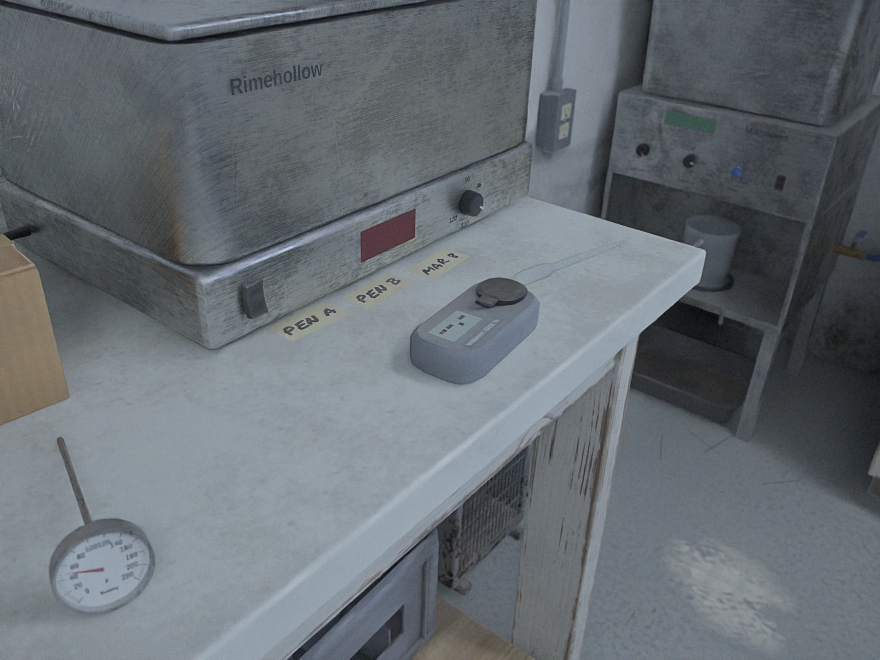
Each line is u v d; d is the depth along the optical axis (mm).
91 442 493
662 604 1462
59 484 460
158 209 535
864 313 2105
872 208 1995
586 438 873
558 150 1721
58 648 366
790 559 1568
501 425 535
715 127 1641
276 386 551
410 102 645
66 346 587
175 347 590
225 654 378
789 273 1884
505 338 575
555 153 1715
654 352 2216
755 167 1621
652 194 2027
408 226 698
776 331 1727
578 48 1641
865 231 1894
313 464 482
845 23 1453
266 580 404
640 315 682
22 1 542
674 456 1831
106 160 553
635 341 818
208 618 383
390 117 632
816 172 1551
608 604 1458
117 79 506
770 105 1591
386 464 484
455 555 1405
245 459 484
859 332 2132
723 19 1581
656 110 1705
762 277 1925
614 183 1860
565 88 1603
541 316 648
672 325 2353
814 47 1500
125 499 451
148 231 554
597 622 1423
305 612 421
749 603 1471
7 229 760
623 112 1754
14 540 422
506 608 1443
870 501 1721
